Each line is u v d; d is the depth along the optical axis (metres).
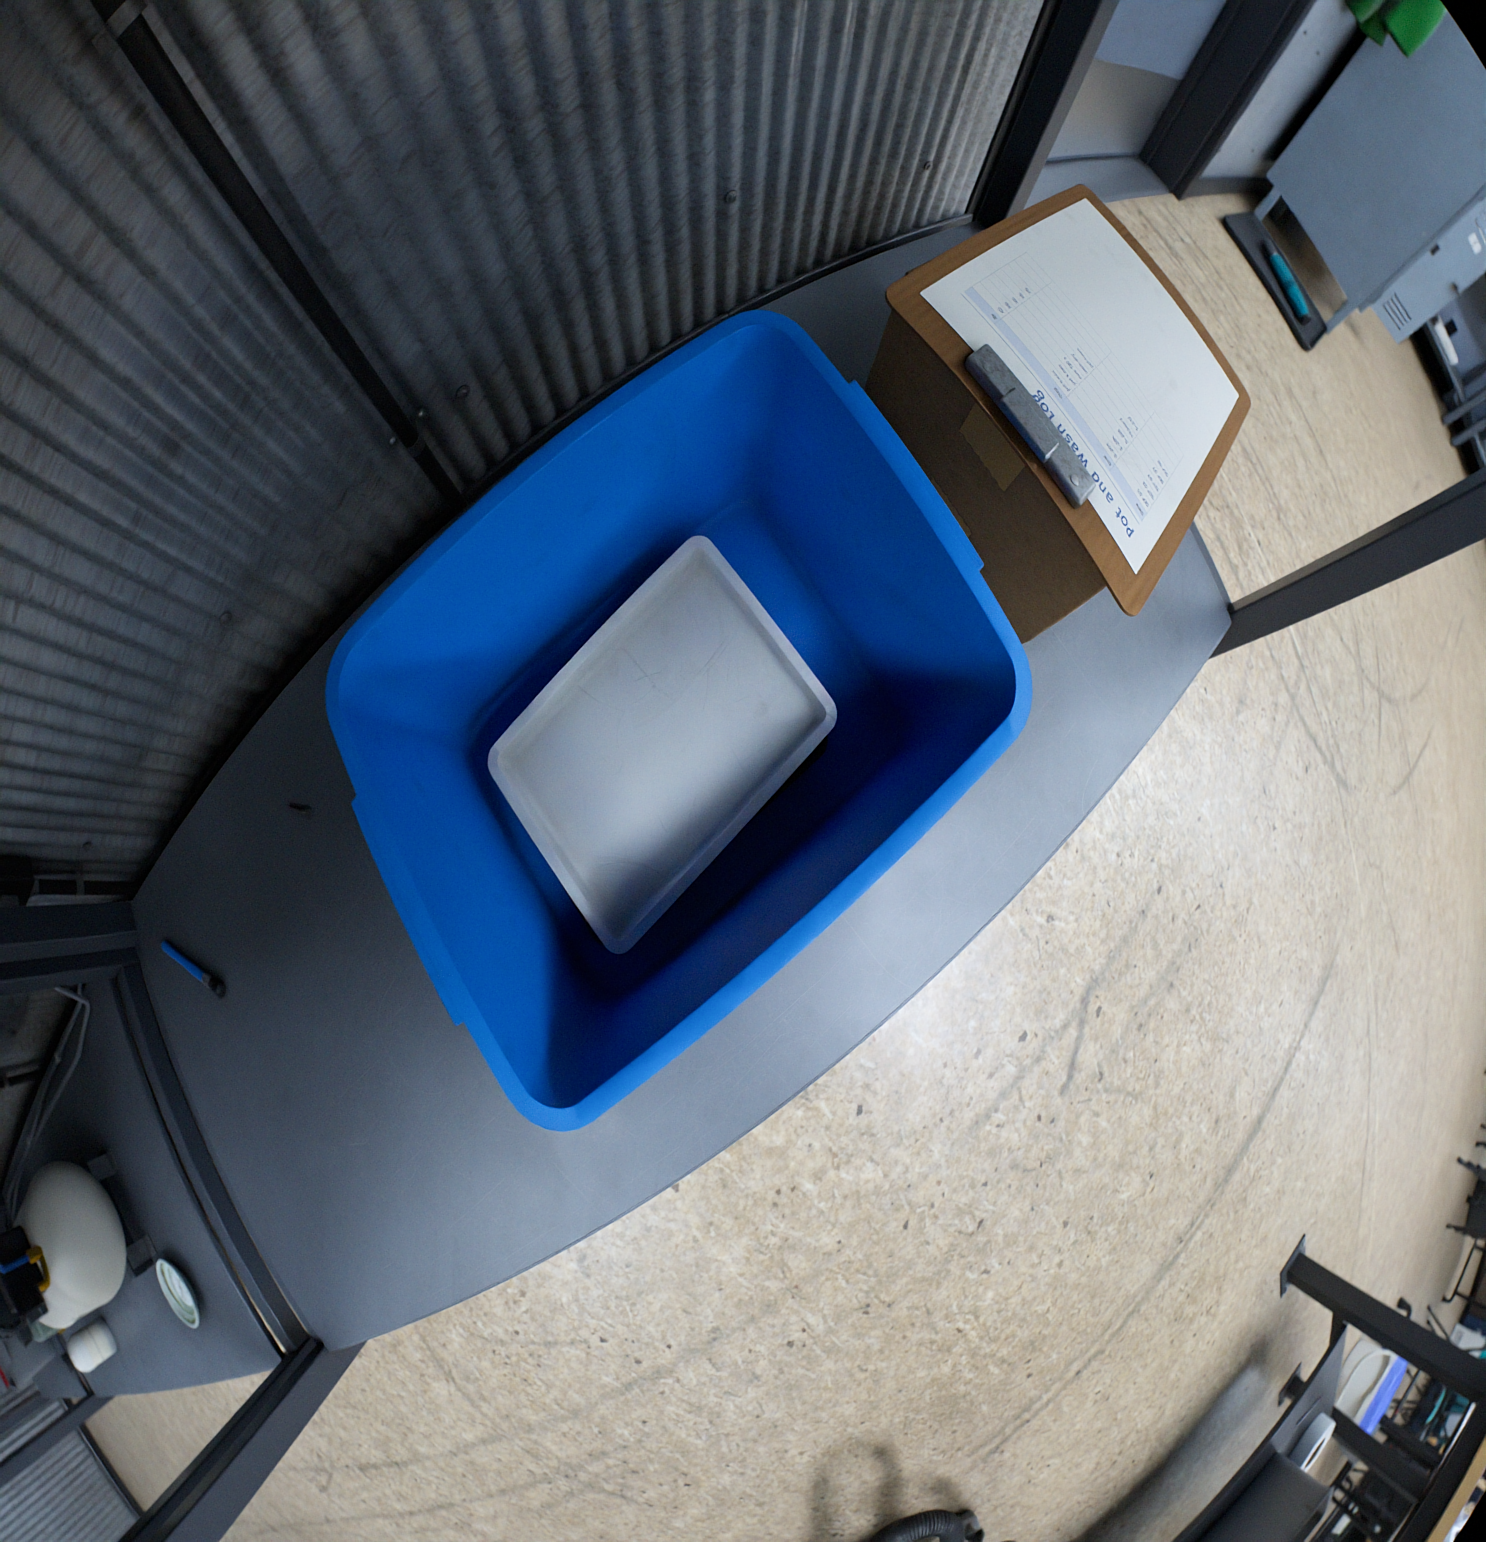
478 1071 0.422
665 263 0.474
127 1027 0.424
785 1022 0.427
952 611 0.303
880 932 0.432
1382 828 0.606
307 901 0.432
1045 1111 0.581
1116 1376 0.536
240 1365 0.379
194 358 0.223
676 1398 0.550
